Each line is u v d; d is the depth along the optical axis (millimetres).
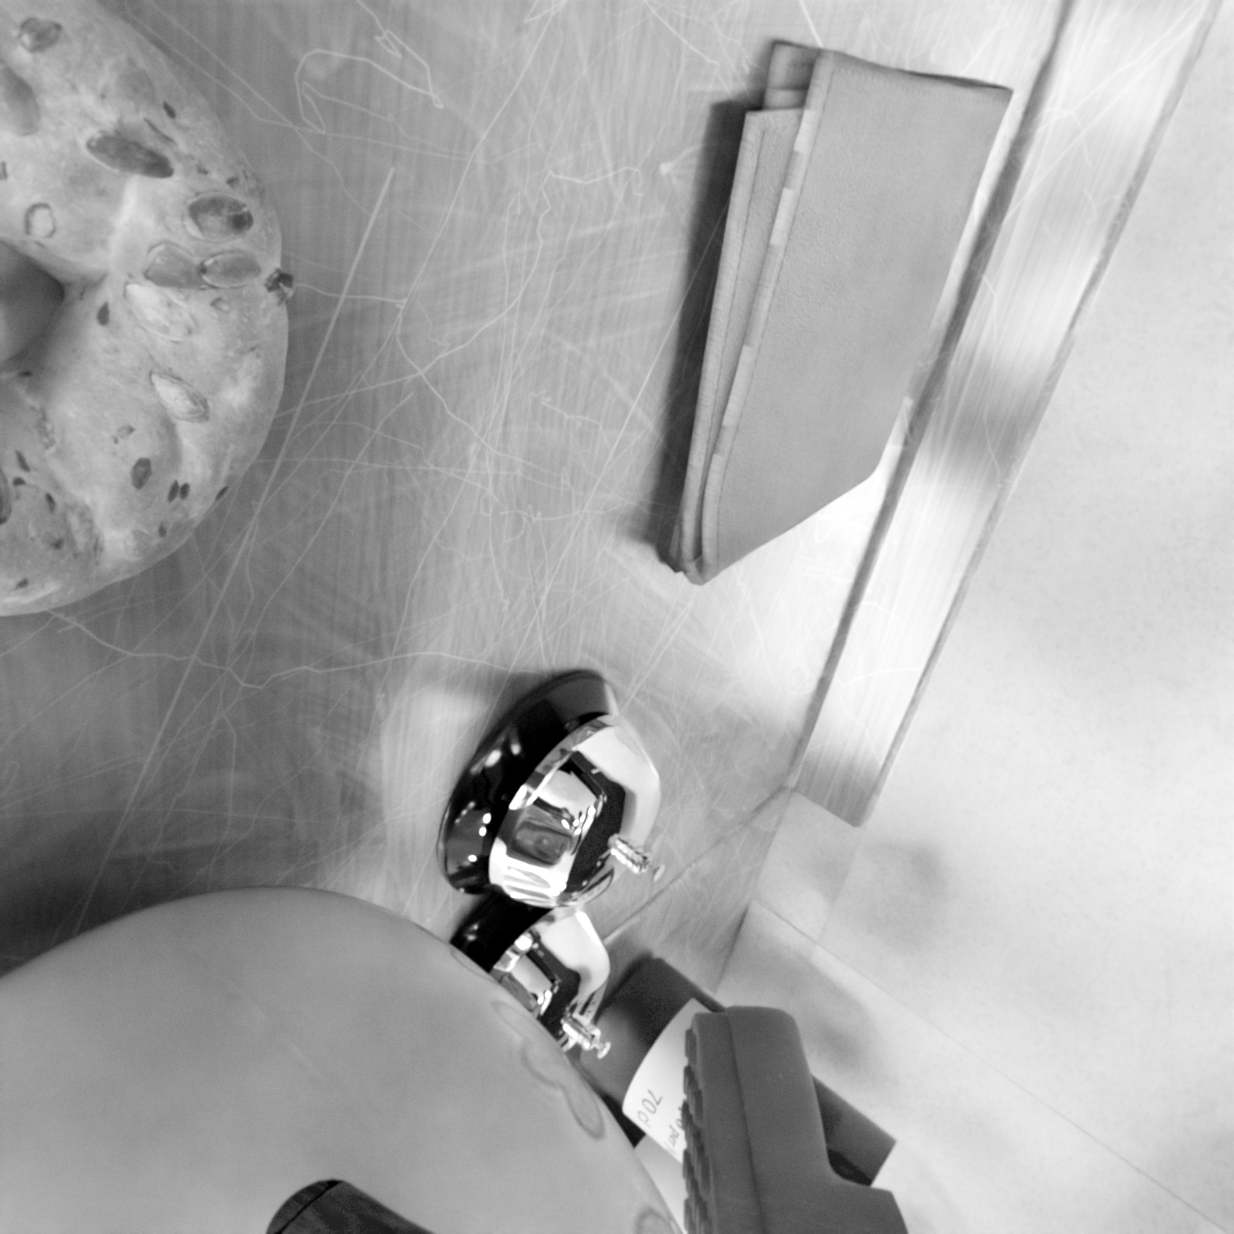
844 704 565
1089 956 546
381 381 208
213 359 145
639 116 233
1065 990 561
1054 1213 610
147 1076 151
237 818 235
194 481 152
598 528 302
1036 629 511
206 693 210
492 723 306
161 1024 159
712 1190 79
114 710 193
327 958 181
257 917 187
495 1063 178
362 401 207
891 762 571
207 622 201
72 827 198
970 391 473
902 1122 661
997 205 439
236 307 142
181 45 148
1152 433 453
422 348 213
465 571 260
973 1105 622
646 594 347
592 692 332
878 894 619
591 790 307
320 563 218
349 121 175
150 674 196
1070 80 412
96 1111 147
